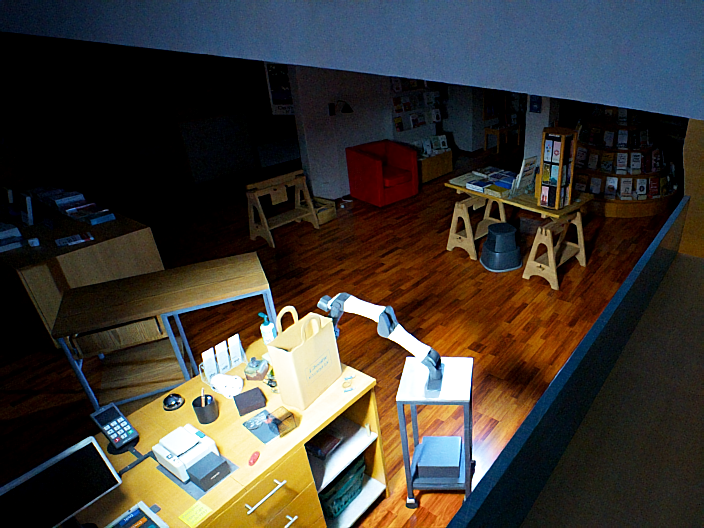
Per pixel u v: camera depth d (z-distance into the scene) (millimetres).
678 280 1272
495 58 1415
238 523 1700
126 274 3722
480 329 4183
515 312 4453
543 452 626
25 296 3246
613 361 919
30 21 2667
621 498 678
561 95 1369
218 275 2848
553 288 4872
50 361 3419
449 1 1406
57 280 3309
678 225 1261
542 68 1362
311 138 5898
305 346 1955
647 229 6403
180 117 6313
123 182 6824
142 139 7126
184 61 9937
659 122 9388
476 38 1416
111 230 3691
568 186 4530
